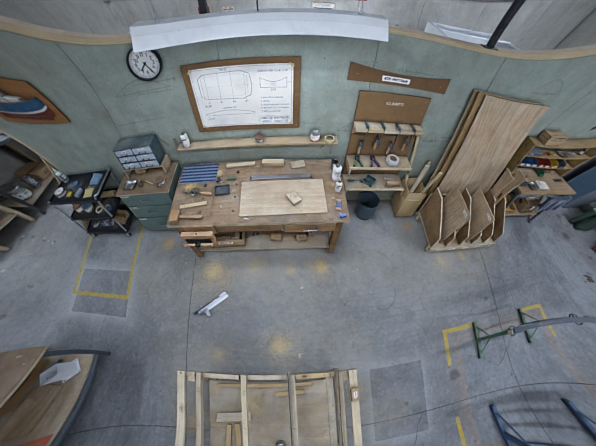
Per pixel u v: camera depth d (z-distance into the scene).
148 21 0.907
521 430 1.902
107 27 3.261
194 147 2.253
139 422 1.828
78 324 2.253
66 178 2.298
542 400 2.033
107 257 2.745
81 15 3.146
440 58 1.648
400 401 2.084
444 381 2.168
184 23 0.887
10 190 2.739
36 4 3.104
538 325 1.731
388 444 1.844
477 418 1.938
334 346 2.399
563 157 2.418
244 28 0.929
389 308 2.620
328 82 1.890
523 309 2.563
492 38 1.493
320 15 0.929
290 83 1.867
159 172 2.407
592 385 2.142
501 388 2.080
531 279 2.791
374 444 1.850
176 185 2.493
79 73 1.496
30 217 2.898
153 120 2.015
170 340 2.316
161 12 3.181
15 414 1.704
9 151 3.043
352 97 2.022
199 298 2.589
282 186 2.400
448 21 3.503
